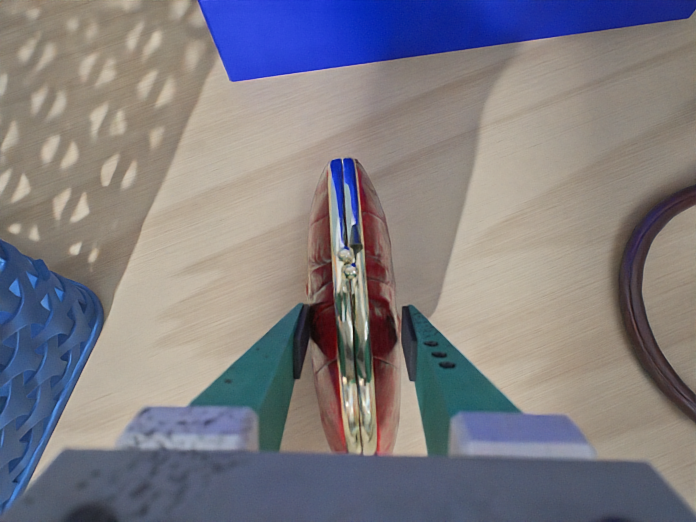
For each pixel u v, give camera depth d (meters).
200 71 0.292
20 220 0.270
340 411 0.162
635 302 0.237
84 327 0.238
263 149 0.277
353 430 0.159
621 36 0.289
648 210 0.260
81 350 0.244
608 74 0.282
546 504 0.065
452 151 0.273
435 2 0.252
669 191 0.262
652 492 0.068
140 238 0.265
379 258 0.175
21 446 0.221
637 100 0.277
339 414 0.163
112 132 0.283
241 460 0.073
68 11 0.306
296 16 0.248
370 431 0.160
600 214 0.260
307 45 0.268
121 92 0.290
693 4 0.279
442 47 0.285
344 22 0.256
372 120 0.279
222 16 0.242
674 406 0.234
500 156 0.271
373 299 0.165
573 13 0.273
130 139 0.281
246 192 0.270
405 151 0.273
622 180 0.265
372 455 0.075
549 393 0.237
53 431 0.239
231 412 0.091
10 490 0.223
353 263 0.148
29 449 0.227
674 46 0.286
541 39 0.290
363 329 0.155
